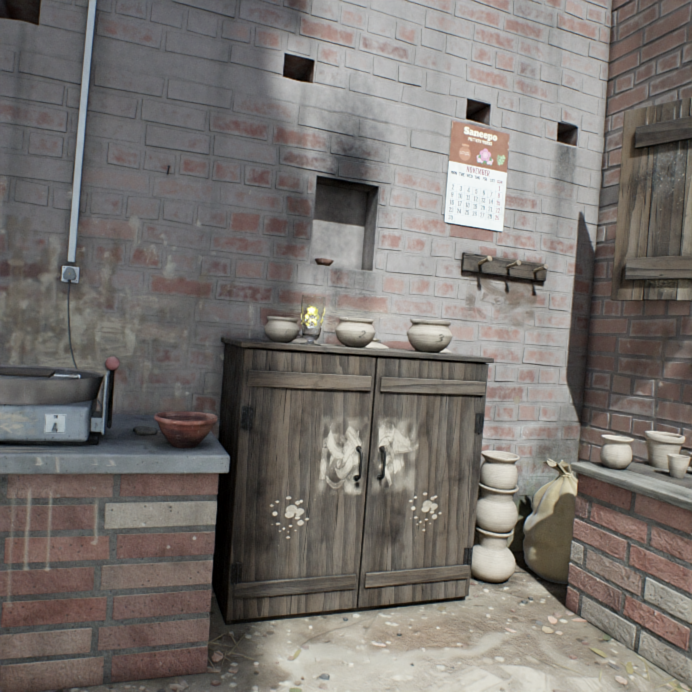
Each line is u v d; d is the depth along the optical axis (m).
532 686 1.630
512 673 1.691
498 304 2.624
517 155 2.622
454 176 2.508
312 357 1.890
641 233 2.362
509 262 2.606
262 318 2.247
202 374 2.180
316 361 1.896
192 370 2.165
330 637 1.829
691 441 2.257
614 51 2.752
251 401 1.827
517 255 2.646
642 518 1.869
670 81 2.443
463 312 2.560
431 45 2.445
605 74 2.780
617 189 2.695
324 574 1.941
